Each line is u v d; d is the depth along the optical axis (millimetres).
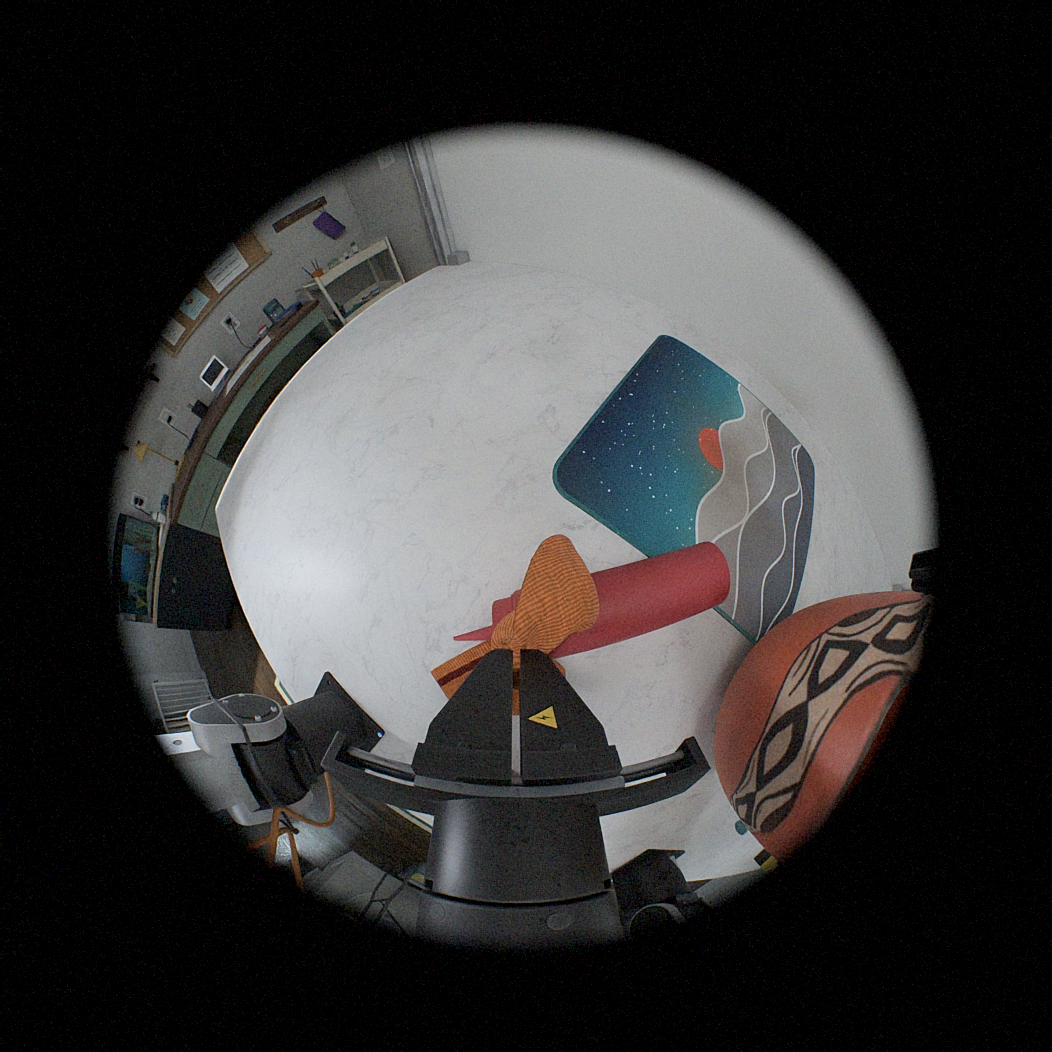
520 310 298
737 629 192
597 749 73
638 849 131
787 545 201
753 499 215
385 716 196
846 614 64
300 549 238
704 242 121
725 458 227
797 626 107
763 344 210
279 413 302
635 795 53
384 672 206
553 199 158
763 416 238
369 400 275
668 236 149
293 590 228
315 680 205
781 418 241
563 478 230
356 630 216
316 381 306
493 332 287
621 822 151
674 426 237
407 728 193
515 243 294
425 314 316
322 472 257
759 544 205
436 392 267
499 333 286
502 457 242
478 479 239
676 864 87
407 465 248
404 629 214
